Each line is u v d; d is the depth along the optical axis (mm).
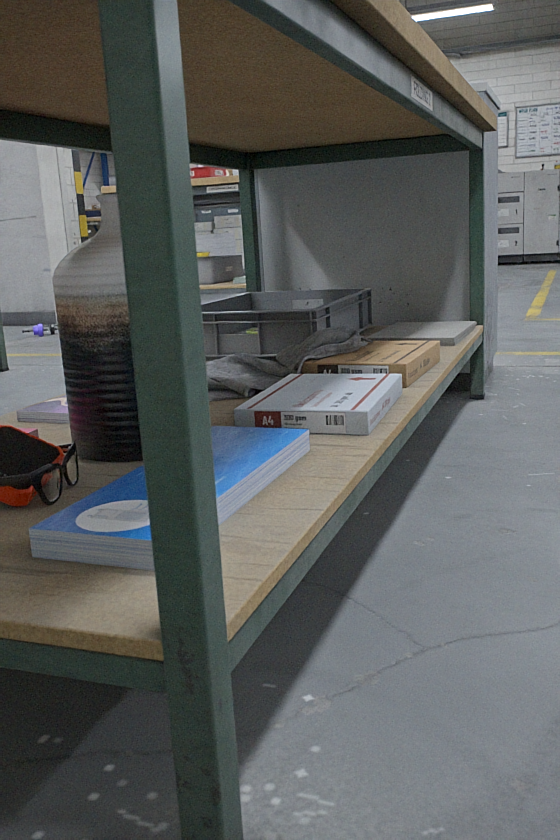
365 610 1116
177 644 608
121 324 1071
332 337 1661
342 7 898
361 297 2277
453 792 751
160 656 618
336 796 755
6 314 5450
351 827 715
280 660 999
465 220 2382
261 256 2624
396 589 1175
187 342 558
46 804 767
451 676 942
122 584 720
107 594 701
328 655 1005
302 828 717
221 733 629
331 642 1036
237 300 2403
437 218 2408
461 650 998
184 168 547
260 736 851
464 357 1973
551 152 10455
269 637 1058
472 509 1481
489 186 2487
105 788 784
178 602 599
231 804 651
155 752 835
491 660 971
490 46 10120
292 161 2423
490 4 8666
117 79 519
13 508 947
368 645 1023
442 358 1810
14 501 939
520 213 8861
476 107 1809
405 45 1108
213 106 1536
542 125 10418
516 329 3823
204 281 5049
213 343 1956
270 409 1219
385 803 742
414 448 1905
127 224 541
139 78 514
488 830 702
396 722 861
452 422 2130
